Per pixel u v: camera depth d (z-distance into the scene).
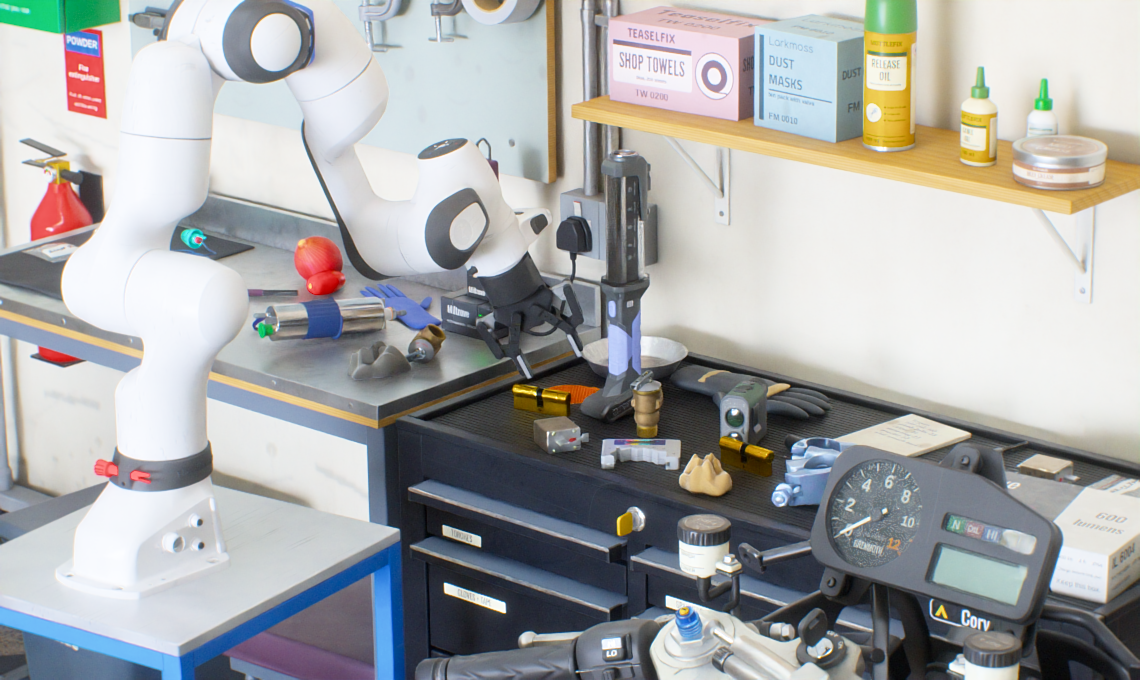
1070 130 3.755
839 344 4.084
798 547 2.574
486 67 4.350
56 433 5.305
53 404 5.290
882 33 3.723
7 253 4.737
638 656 2.453
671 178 4.212
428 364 4.188
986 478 2.428
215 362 4.225
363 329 4.300
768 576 3.580
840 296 4.063
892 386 4.040
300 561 3.704
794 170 4.064
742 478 3.739
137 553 3.607
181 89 3.553
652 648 2.407
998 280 3.883
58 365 5.053
